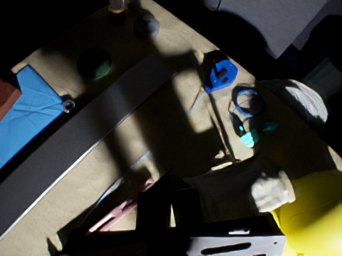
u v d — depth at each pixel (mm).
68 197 412
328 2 1389
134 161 460
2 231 345
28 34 1469
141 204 154
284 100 832
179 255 120
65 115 468
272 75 1693
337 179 377
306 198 390
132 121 490
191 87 545
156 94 523
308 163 527
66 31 548
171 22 615
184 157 480
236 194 309
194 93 540
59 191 413
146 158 466
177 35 600
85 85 502
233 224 135
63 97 482
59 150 420
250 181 322
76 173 431
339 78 1360
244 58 1703
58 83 492
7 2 1556
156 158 470
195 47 594
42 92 474
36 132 441
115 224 410
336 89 1462
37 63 501
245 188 314
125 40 565
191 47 592
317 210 351
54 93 478
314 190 388
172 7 1783
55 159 413
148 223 143
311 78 1579
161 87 532
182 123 507
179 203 154
